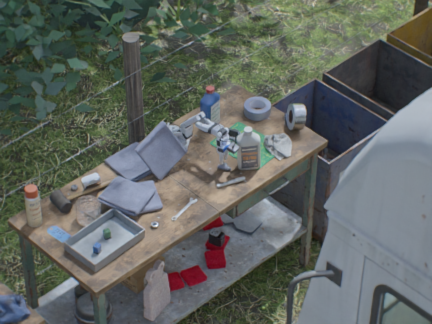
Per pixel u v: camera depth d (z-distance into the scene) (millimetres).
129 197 5836
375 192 3516
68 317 6118
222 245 6447
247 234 6553
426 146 3295
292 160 6124
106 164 6091
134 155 6113
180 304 6186
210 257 6377
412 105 3461
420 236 3462
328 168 6509
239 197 5925
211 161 6114
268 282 6694
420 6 7802
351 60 7192
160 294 6080
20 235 5850
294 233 6561
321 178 6592
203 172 6054
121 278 5553
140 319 6112
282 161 6118
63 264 5593
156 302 6068
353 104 6878
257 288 6661
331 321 3974
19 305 5344
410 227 3475
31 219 5735
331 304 3930
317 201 6711
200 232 6561
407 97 7358
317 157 6307
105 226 5769
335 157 7111
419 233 3459
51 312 6141
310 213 6535
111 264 5595
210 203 5893
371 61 7355
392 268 3619
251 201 6077
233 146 5910
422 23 7559
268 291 6645
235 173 6051
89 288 5497
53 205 5875
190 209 5862
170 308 6166
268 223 6615
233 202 5902
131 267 5582
